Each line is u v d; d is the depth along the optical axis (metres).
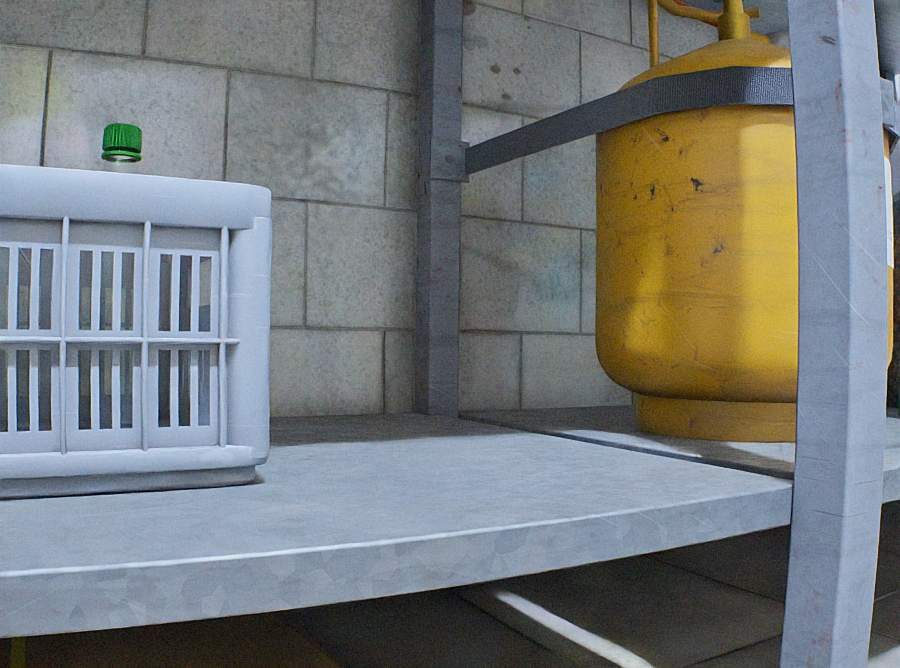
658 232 0.637
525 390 1.020
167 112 0.788
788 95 0.574
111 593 0.256
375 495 0.401
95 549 0.274
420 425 0.761
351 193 0.895
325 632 0.710
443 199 0.874
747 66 0.579
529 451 0.580
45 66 0.723
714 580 0.885
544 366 1.034
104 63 0.752
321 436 0.655
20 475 0.346
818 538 0.412
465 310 0.973
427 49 0.878
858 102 0.397
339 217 0.889
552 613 0.775
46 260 0.600
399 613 0.771
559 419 0.840
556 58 1.033
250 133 0.834
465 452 0.571
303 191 0.867
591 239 1.068
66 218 0.355
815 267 0.416
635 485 0.436
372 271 0.911
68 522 0.313
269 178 0.847
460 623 0.745
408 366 0.937
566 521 0.351
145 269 0.378
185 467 0.392
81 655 0.567
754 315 0.592
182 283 0.594
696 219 0.612
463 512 0.363
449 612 0.777
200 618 0.272
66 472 0.359
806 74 0.415
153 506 0.355
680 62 0.635
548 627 0.734
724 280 0.601
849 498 0.397
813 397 0.418
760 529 0.419
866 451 0.404
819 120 0.409
